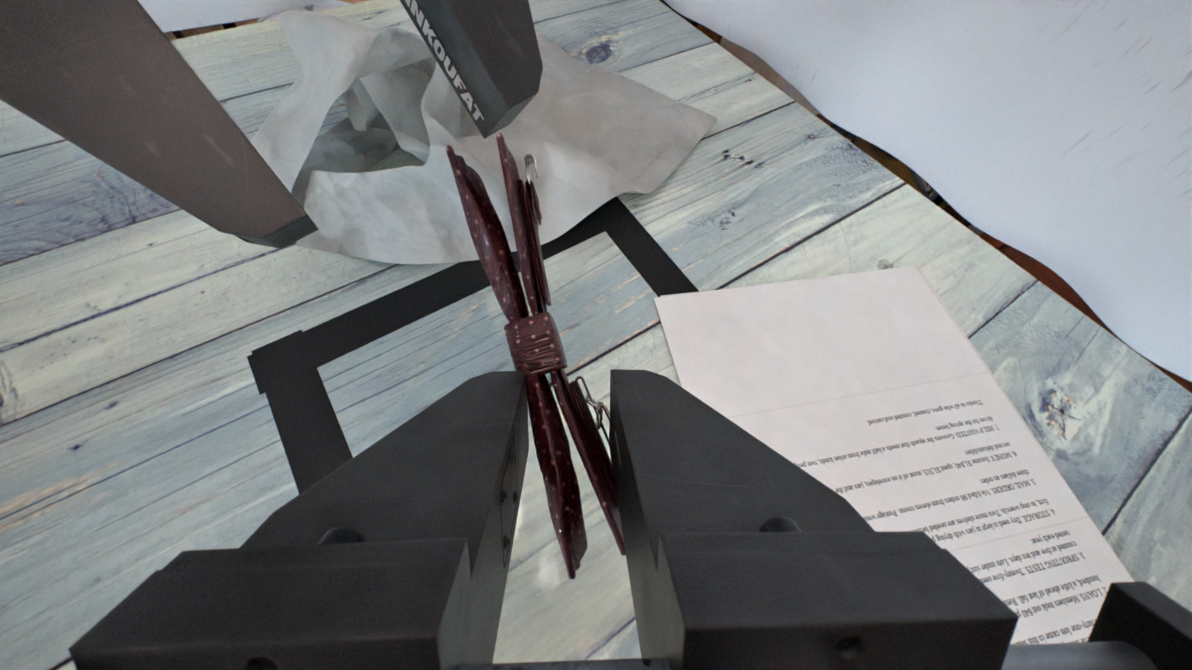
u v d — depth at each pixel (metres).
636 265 0.328
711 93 0.449
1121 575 0.240
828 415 0.275
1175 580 0.243
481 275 0.313
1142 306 0.312
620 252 0.334
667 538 0.054
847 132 0.820
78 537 0.216
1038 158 0.325
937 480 0.259
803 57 0.445
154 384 0.257
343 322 0.286
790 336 0.303
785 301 0.318
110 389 0.254
